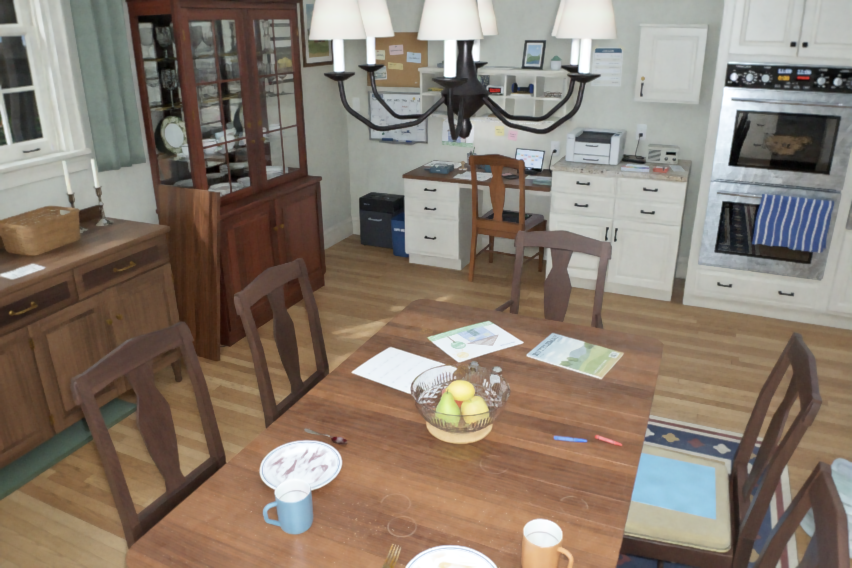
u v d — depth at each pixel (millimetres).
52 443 2971
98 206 3411
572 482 1603
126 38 3322
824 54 3553
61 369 2804
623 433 1793
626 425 1829
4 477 2733
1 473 2758
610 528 1450
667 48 4250
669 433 3058
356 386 2047
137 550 1394
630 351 2245
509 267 5205
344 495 1568
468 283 4892
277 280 2403
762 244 4111
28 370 2651
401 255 5460
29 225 2785
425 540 1426
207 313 3730
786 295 4058
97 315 2955
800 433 1592
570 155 4560
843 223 3824
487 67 4801
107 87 3316
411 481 1615
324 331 4147
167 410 1951
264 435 1802
